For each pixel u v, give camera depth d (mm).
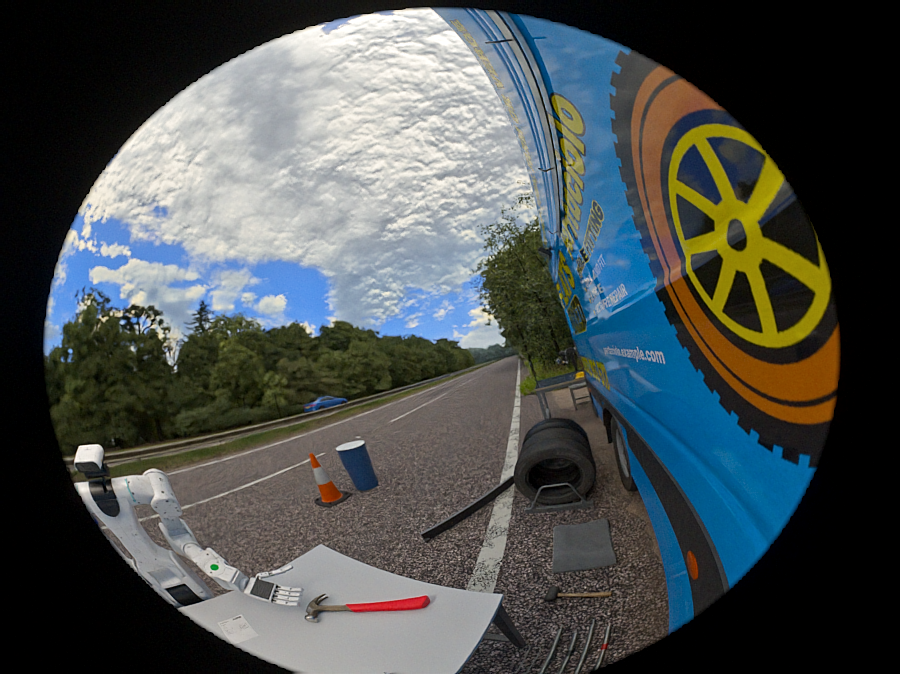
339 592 290
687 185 117
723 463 156
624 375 800
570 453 1262
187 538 200
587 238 684
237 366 16522
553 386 2860
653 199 214
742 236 72
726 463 148
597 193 403
